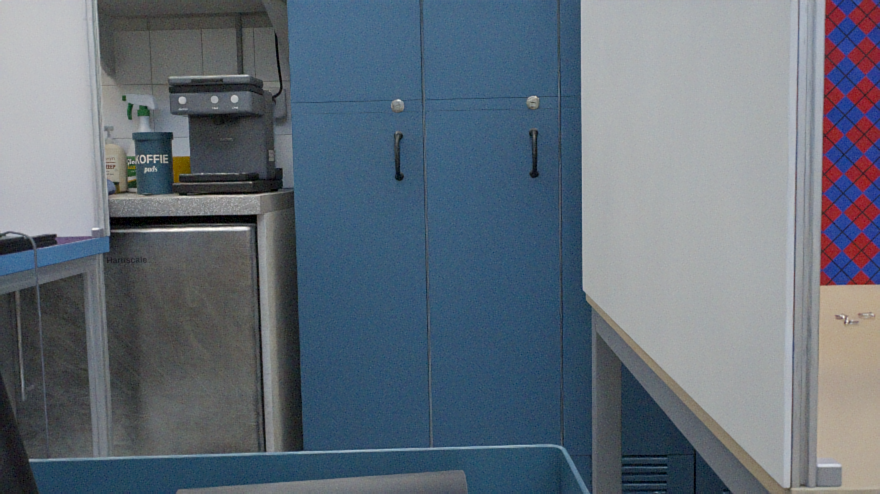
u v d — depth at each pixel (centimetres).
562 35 193.8
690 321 94.4
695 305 92.3
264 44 247.6
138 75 249.9
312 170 198.9
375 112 197.1
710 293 86.7
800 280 66.6
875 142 172.8
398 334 201.6
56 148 183.7
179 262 193.0
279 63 242.8
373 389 203.1
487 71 195.2
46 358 196.3
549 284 199.0
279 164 250.6
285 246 215.3
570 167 196.5
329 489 49.0
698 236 90.7
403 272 200.2
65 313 195.1
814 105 65.4
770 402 70.5
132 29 249.4
